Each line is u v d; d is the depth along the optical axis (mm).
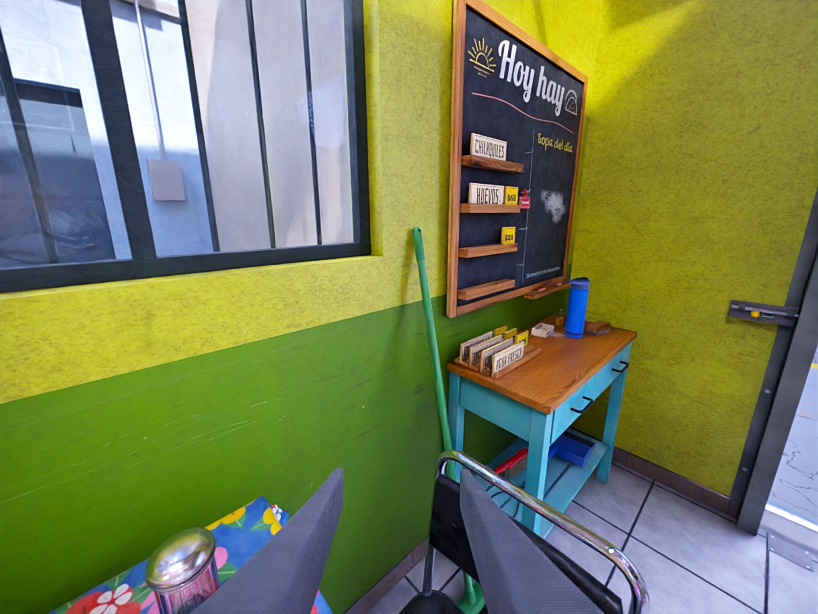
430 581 754
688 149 1367
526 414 986
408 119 874
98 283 557
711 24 1257
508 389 992
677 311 1485
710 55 1274
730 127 1267
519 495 575
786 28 1128
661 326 1539
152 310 572
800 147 1150
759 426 1344
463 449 1359
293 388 783
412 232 945
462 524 644
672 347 1521
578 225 1733
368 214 907
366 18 792
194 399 641
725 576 1215
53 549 537
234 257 696
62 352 505
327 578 966
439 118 948
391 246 911
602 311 1717
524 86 1159
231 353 673
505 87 1087
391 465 1071
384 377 980
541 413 936
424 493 1226
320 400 840
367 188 890
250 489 753
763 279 1270
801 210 1172
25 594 523
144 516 618
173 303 591
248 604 63
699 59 1298
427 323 965
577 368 1121
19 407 483
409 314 1005
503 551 81
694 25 1292
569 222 1595
